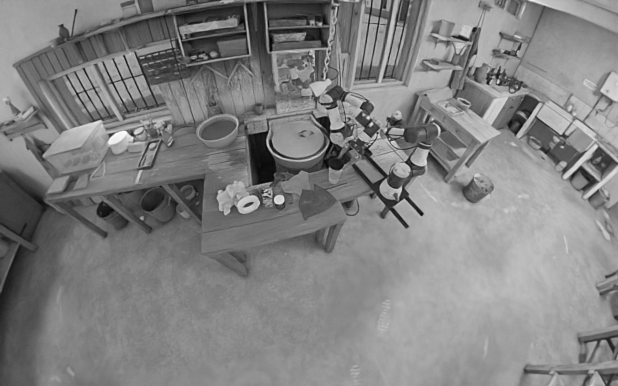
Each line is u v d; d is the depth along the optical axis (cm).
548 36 201.1
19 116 61.3
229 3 86.1
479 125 165.1
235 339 85.5
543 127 246.1
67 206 86.0
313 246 143.6
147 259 115.3
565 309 66.6
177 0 90.7
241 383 63.9
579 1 101.9
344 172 116.3
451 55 198.0
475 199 167.0
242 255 125.7
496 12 173.0
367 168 119.2
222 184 104.4
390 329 93.8
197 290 106.6
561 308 69.1
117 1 73.8
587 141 145.0
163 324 81.9
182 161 115.2
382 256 136.9
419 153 88.3
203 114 148.3
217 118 139.9
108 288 87.1
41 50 59.0
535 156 230.5
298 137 144.3
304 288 117.7
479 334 79.0
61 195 76.1
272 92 158.0
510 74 282.1
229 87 142.4
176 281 108.1
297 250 140.4
